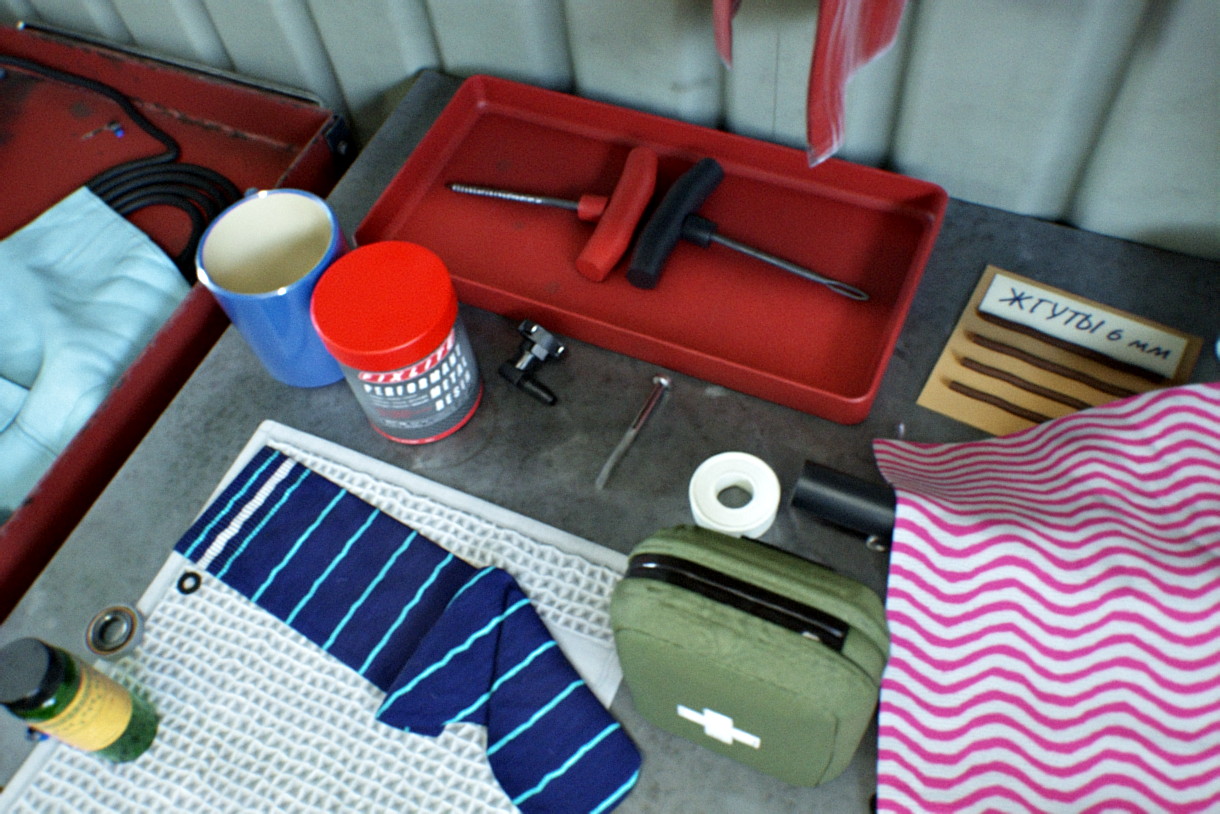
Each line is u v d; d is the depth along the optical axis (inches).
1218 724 17.65
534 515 22.77
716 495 22.45
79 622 22.62
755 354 24.16
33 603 22.99
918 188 25.19
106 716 19.24
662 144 27.80
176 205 32.26
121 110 35.35
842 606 15.24
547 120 28.94
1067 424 21.55
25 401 27.45
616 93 28.49
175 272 30.07
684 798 19.33
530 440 23.79
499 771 19.55
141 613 22.42
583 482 23.07
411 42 30.79
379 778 20.02
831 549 21.60
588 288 25.73
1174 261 24.43
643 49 26.78
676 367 23.96
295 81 34.53
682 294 25.32
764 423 23.35
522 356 24.23
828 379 23.59
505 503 23.01
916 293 24.76
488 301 25.26
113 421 26.72
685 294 25.31
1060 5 21.00
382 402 22.54
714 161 26.38
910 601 18.88
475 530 22.60
